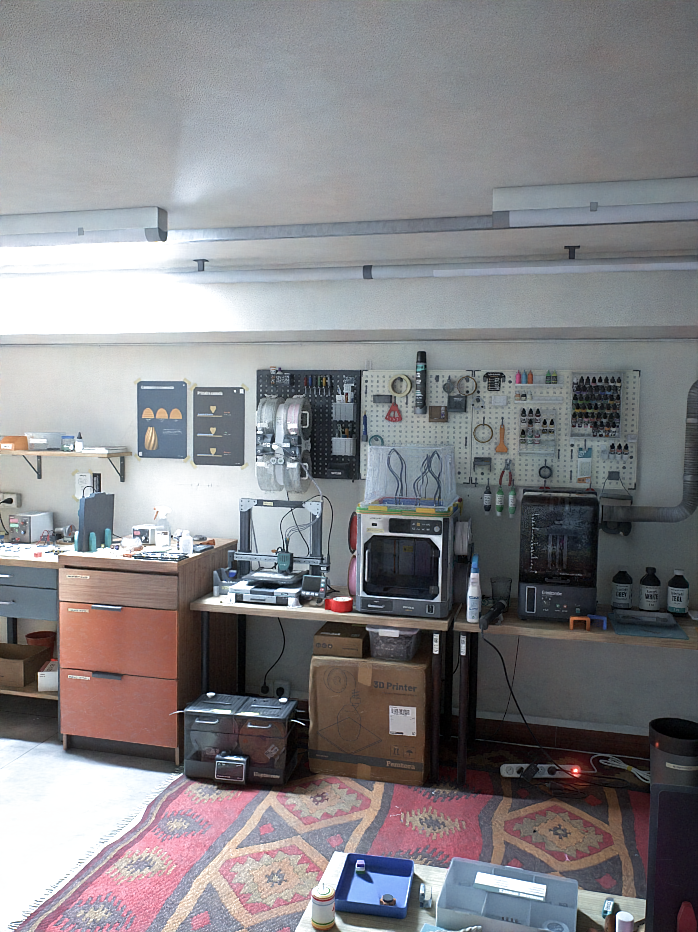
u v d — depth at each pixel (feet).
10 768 11.596
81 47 4.839
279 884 8.796
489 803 10.724
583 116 5.812
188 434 13.902
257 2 4.279
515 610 11.747
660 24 4.449
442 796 10.900
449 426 12.684
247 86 5.374
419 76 5.175
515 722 12.767
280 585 12.292
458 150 6.591
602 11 4.317
